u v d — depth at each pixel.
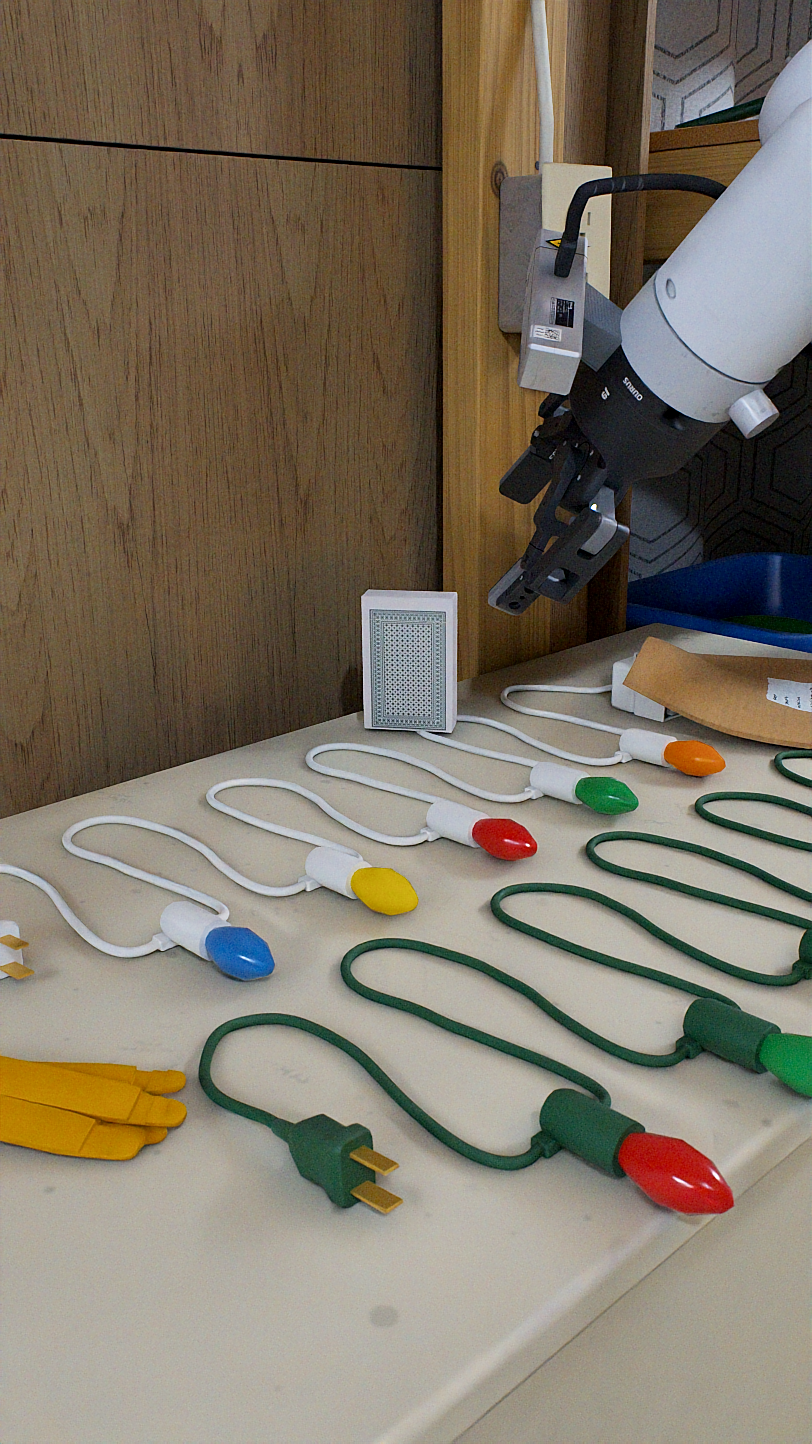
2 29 0.717
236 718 0.936
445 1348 0.365
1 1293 0.387
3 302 0.749
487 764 0.806
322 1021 0.526
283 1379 0.355
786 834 0.698
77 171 0.763
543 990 0.547
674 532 1.772
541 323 0.599
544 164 0.863
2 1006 0.541
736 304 0.573
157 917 0.615
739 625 1.366
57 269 0.767
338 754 0.827
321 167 0.882
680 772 0.788
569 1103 0.440
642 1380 0.463
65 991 0.551
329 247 0.901
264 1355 0.363
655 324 0.603
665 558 1.779
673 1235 0.419
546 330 0.596
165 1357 0.363
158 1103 0.458
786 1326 0.543
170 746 0.900
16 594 0.795
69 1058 0.503
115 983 0.557
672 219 1.158
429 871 0.659
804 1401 0.575
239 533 0.901
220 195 0.832
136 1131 0.450
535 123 0.917
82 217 0.771
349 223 0.908
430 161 0.947
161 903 0.629
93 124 0.764
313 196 0.882
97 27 0.753
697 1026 0.495
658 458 0.646
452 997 0.542
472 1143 0.450
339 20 0.866
